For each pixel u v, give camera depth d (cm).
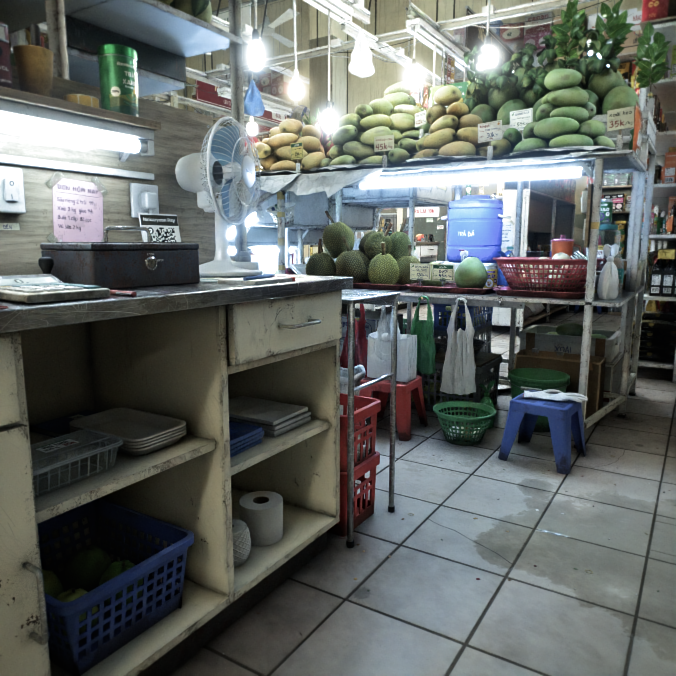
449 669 116.6
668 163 347.2
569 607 136.3
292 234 452.9
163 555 110.9
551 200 623.9
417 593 141.7
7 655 81.1
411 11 438.2
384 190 392.6
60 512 90.6
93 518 134.3
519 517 181.0
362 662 118.3
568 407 217.2
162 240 140.9
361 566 153.5
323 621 131.3
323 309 141.8
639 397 322.3
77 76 188.7
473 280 257.4
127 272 109.6
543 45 695.8
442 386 266.8
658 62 294.9
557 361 278.7
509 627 129.2
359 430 169.6
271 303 124.3
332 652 121.2
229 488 120.8
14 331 79.8
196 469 123.5
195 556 127.6
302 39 901.0
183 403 122.8
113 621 105.0
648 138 262.8
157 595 123.4
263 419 144.7
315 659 119.2
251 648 122.3
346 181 274.2
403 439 250.6
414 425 272.3
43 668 86.0
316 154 308.3
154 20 167.5
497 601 138.6
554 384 255.8
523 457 231.8
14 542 80.5
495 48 610.2
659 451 238.7
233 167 146.5
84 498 94.0
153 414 123.3
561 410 215.0
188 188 150.3
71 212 130.6
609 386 293.8
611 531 172.4
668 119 441.7
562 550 161.6
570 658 119.6
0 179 115.0
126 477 100.8
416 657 119.8
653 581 146.8
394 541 166.4
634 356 322.5
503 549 162.1
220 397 116.8
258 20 939.3
